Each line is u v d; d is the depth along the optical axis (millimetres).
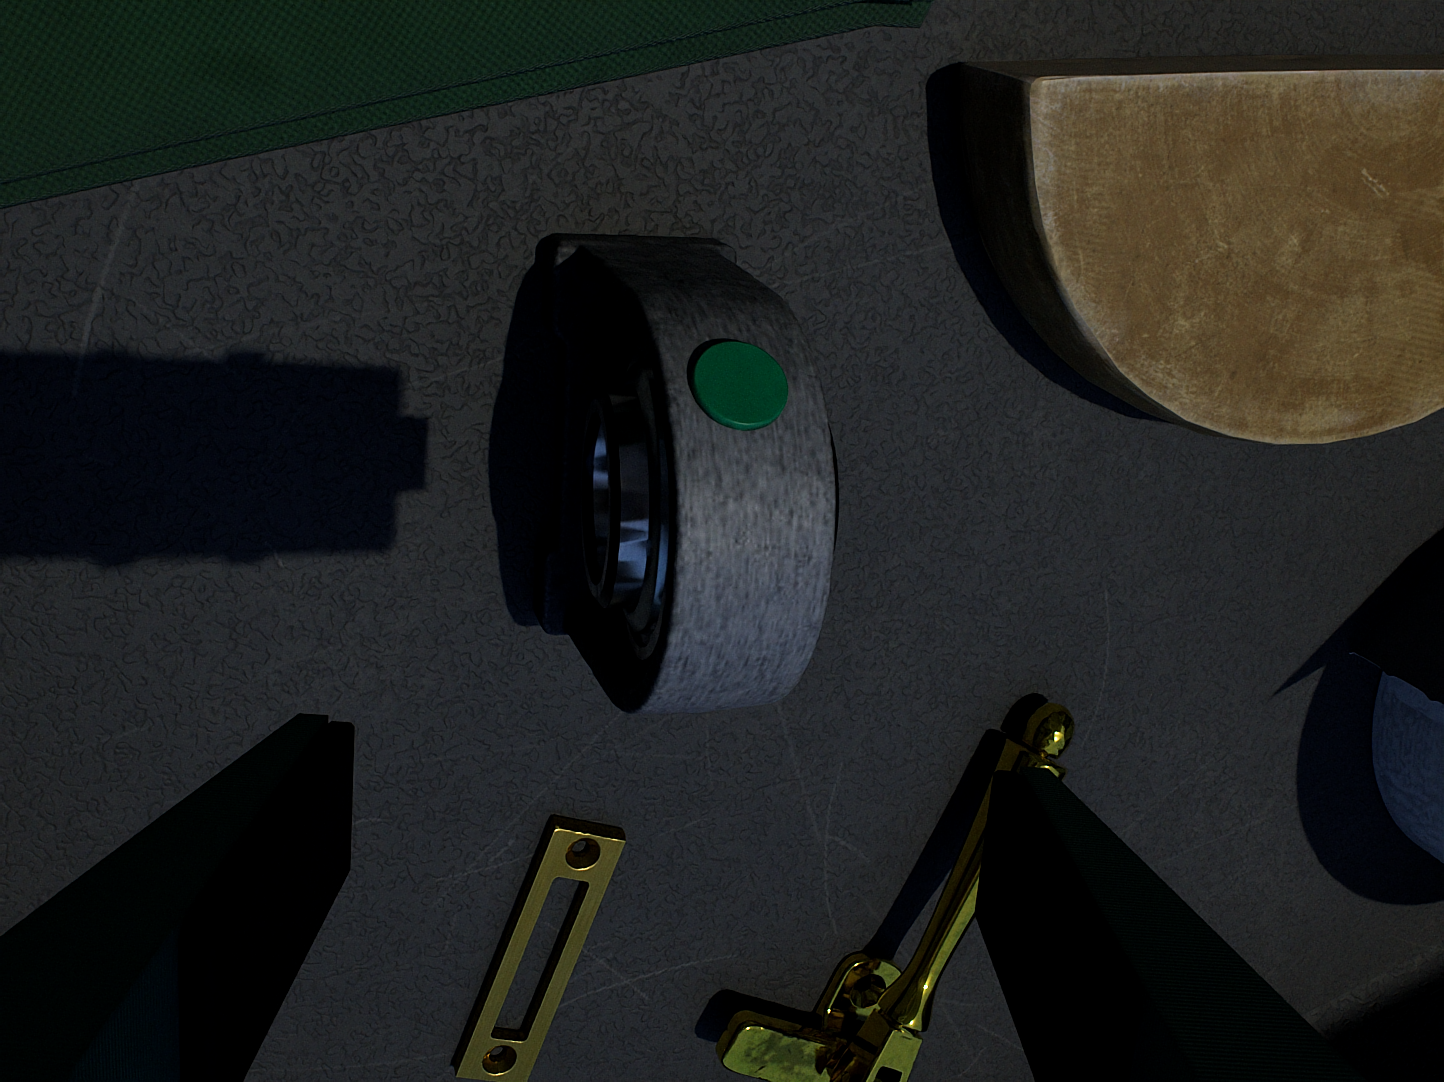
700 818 290
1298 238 253
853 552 280
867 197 256
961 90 251
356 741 261
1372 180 253
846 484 275
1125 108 235
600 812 282
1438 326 269
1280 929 354
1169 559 305
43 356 223
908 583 286
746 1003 309
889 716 296
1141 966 82
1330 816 346
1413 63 257
